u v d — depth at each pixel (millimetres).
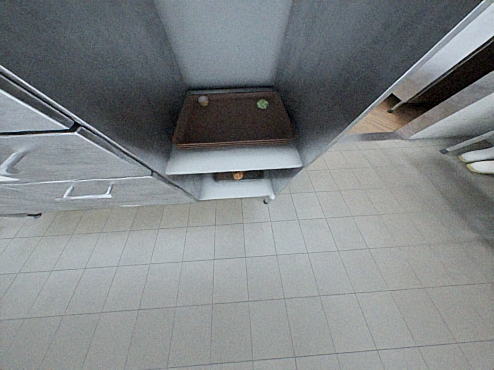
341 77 206
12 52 111
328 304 539
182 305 543
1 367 465
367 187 812
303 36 305
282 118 401
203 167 340
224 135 373
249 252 639
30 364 468
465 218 709
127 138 225
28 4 122
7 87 111
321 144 264
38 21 128
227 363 463
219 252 641
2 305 550
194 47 419
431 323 508
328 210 741
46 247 661
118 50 217
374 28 156
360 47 174
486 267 596
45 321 524
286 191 805
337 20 208
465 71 848
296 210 743
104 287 577
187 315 528
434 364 457
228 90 541
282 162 345
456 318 514
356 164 904
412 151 957
